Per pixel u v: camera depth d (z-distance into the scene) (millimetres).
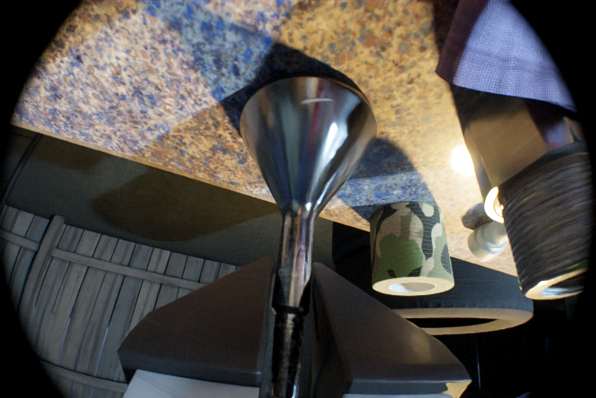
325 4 75
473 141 100
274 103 98
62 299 2354
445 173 139
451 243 219
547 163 72
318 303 83
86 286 2505
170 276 2910
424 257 148
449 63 67
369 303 74
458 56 64
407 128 115
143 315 2636
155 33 86
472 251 184
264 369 2907
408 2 71
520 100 79
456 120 108
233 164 151
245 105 108
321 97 95
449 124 110
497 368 4247
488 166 90
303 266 87
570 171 64
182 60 95
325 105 95
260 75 99
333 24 80
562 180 66
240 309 61
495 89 66
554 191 67
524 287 75
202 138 134
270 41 87
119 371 2325
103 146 146
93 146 148
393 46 84
